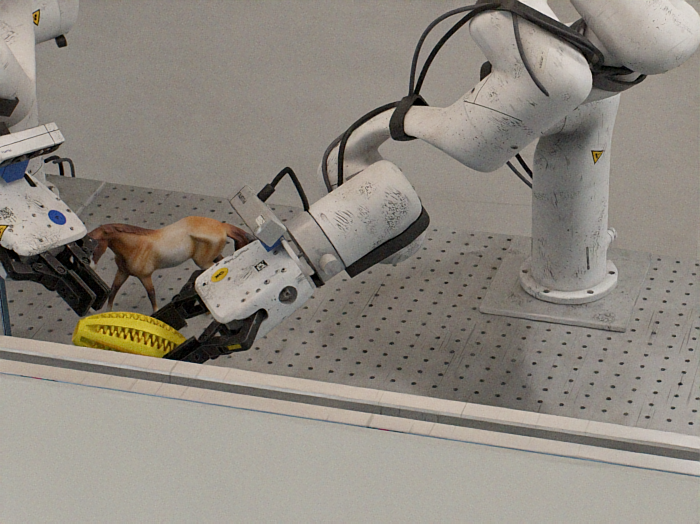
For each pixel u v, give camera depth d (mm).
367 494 1172
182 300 2042
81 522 1228
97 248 2281
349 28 3475
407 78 3494
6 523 1241
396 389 2275
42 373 1195
